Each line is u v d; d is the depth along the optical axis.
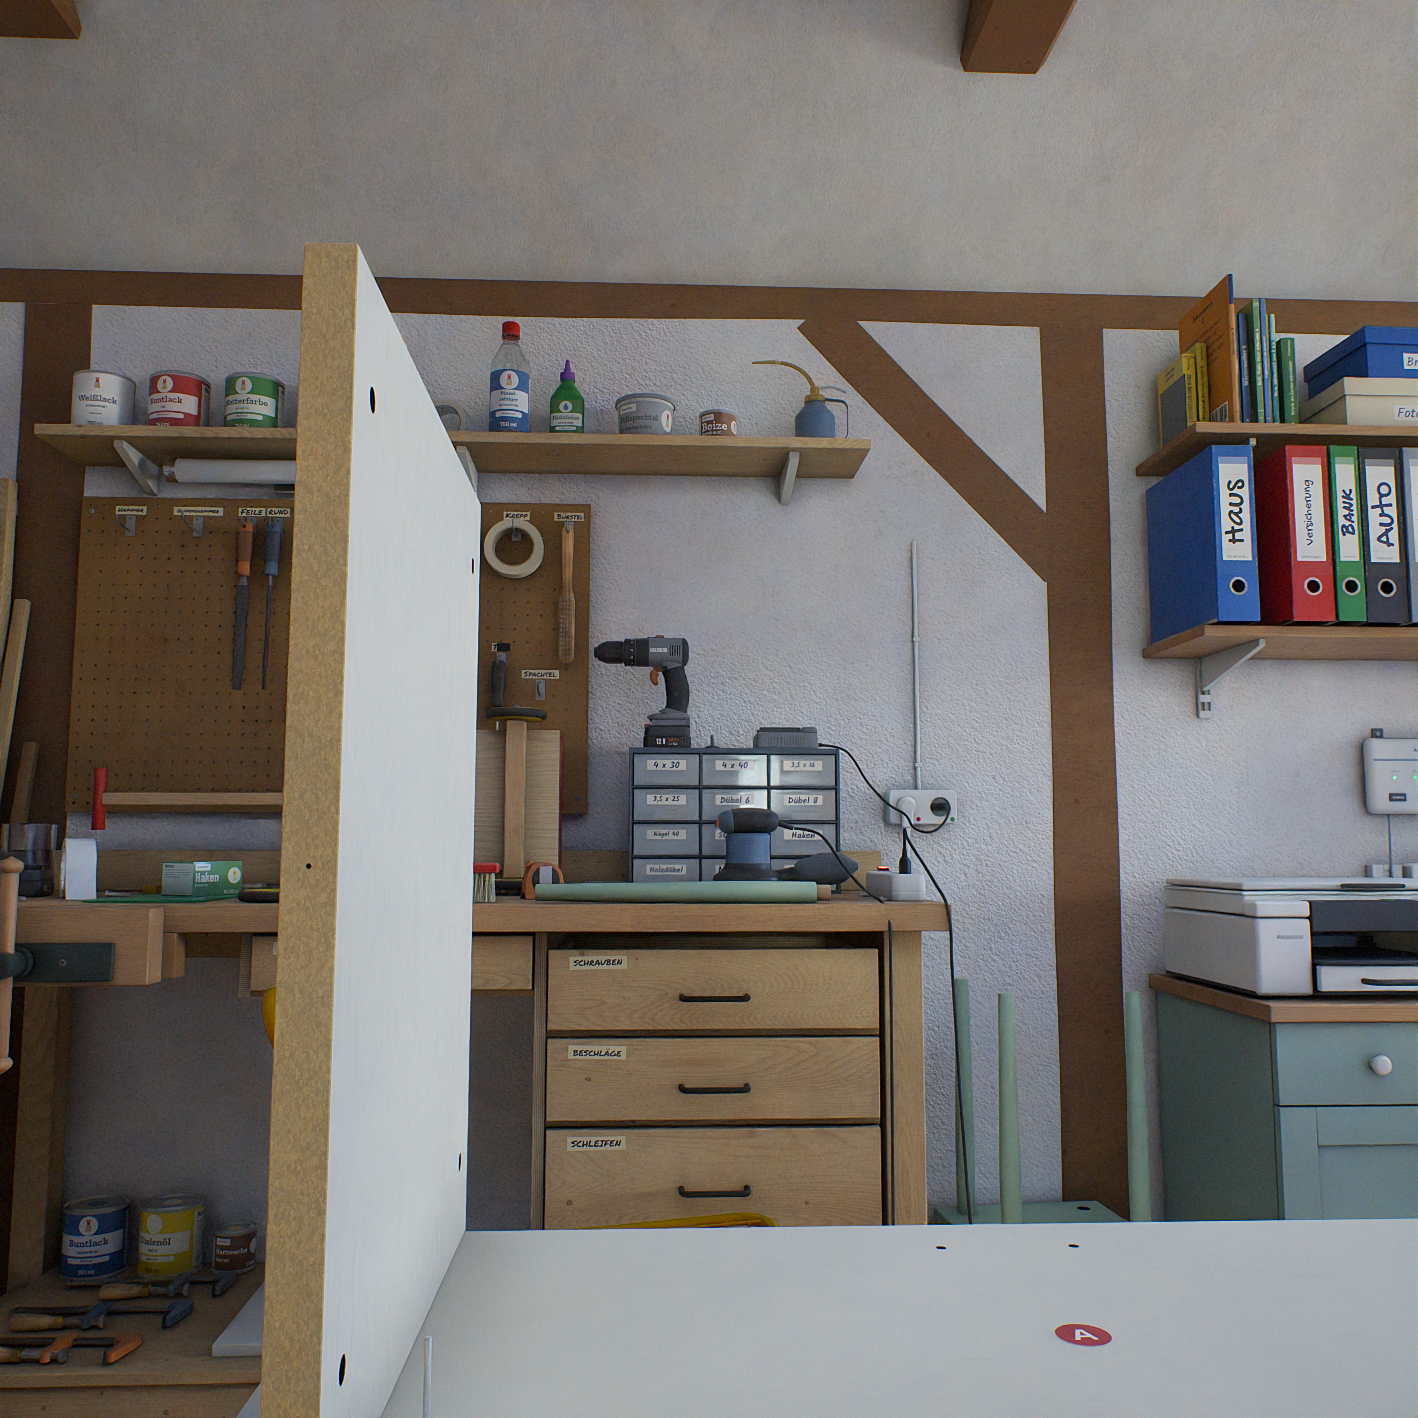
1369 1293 0.518
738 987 1.806
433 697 0.497
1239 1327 0.482
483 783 2.163
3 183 2.289
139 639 2.318
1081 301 2.507
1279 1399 0.419
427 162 2.284
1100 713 2.417
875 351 2.474
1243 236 2.432
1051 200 2.370
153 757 2.296
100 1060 2.257
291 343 2.419
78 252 2.387
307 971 0.338
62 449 2.269
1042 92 2.228
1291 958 1.956
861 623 2.415
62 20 2.070
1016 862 2.379
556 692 2.346
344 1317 0.353
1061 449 2.471
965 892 2.368
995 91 2.224
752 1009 1.803
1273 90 2.237
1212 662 2.378
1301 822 2.415
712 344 2.461
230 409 2.252
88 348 2.396
